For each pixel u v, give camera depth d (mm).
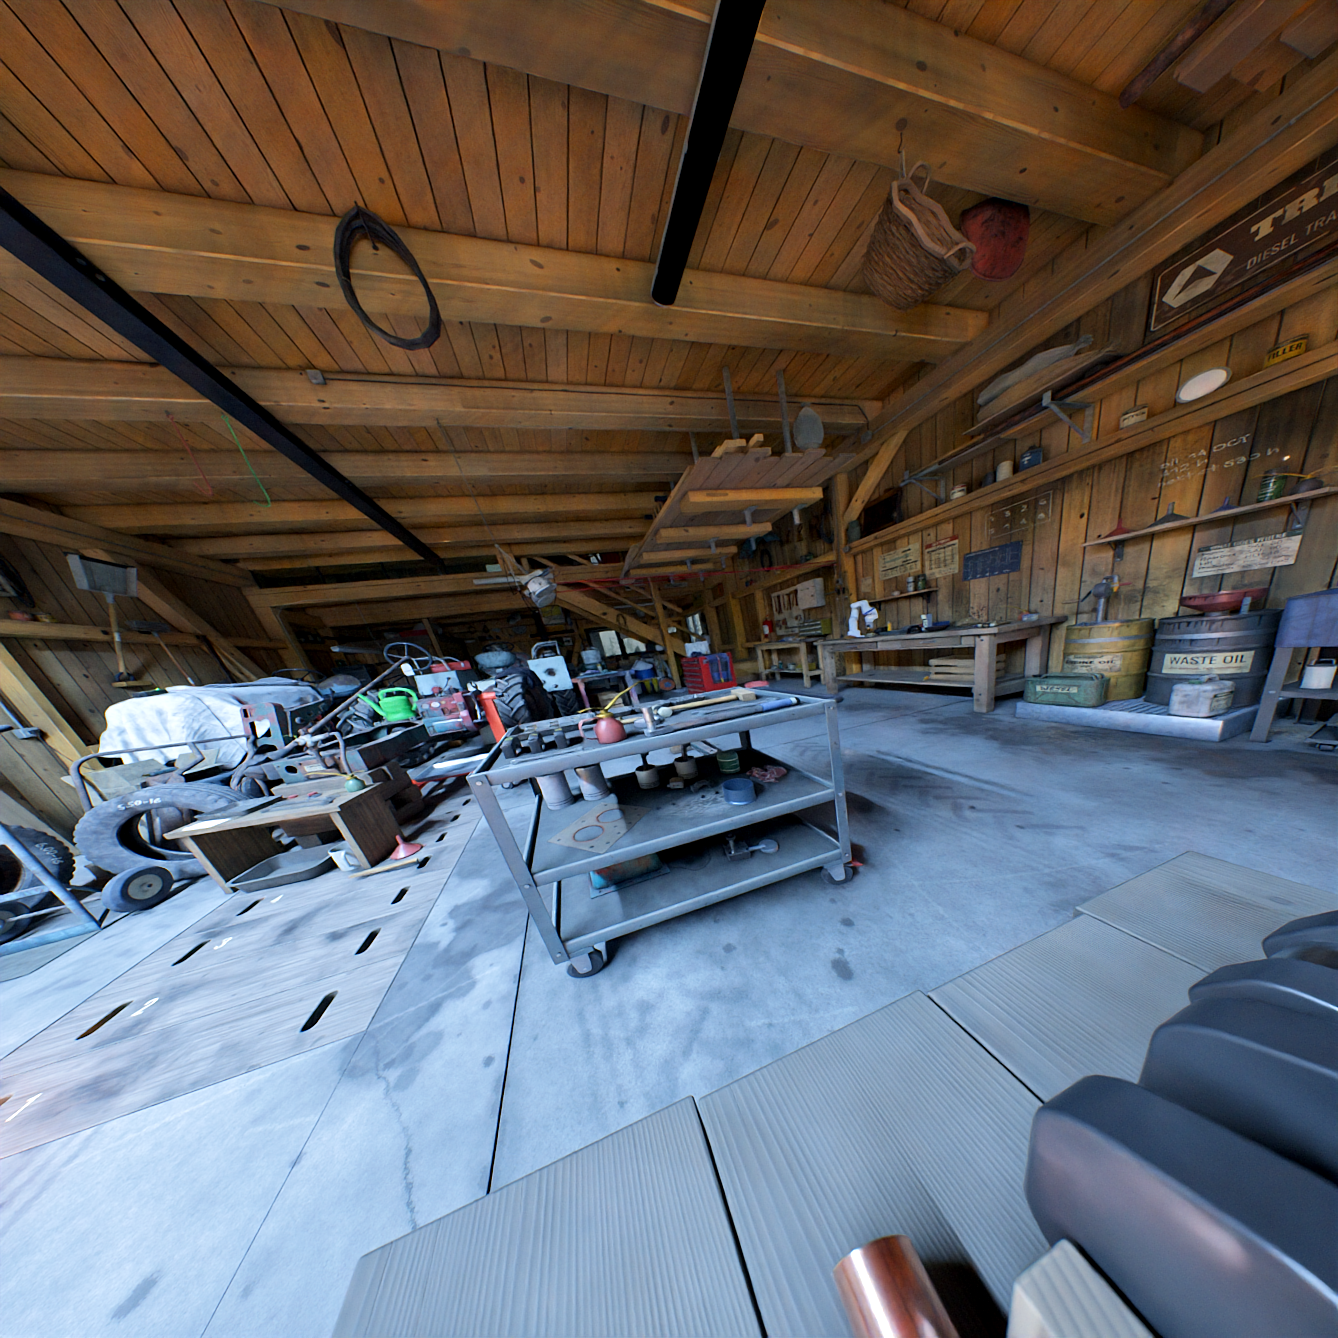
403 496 3761
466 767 2700
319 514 3615
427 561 5348
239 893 1608
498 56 1051
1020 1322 89
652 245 1761
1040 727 2225
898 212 1273
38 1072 885
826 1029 731
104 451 2555
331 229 1488
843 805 1010
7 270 1371
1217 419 1815
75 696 2820
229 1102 755
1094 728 2088
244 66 1109
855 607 3792
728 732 847
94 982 1172
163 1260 547
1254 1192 65
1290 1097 86
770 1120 163
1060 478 2391
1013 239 1725
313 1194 596
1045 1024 185
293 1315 482
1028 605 2764
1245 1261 61
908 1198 136
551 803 1154
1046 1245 122
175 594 3854
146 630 3286
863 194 1675
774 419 3041
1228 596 1726
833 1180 143
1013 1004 196
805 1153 151
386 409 2321
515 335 2130
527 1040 794
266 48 1085
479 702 2609
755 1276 124
